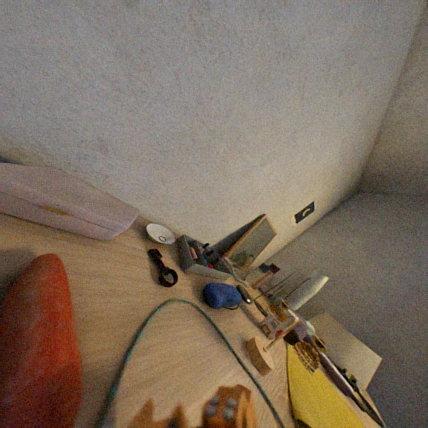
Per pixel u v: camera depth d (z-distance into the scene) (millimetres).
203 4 221
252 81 316
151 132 283
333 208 1103
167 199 384
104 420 70
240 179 468
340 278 731
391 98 612
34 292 80
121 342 105
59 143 233
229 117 337
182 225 464
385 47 438
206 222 510
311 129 491
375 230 830
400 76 553
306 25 303
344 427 199
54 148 234
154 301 159
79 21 181
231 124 349
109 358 93
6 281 91
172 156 327
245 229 664
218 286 257
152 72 236
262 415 133
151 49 222
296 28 298
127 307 131
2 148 209
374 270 686
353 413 248
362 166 894
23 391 51
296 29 299
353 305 627
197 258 346
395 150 754
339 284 713
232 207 530
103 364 89
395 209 867
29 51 177
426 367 436
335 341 467
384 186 955
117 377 87
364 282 670
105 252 171
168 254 284
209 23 235
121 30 199
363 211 967
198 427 56
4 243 107
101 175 284
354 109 538
